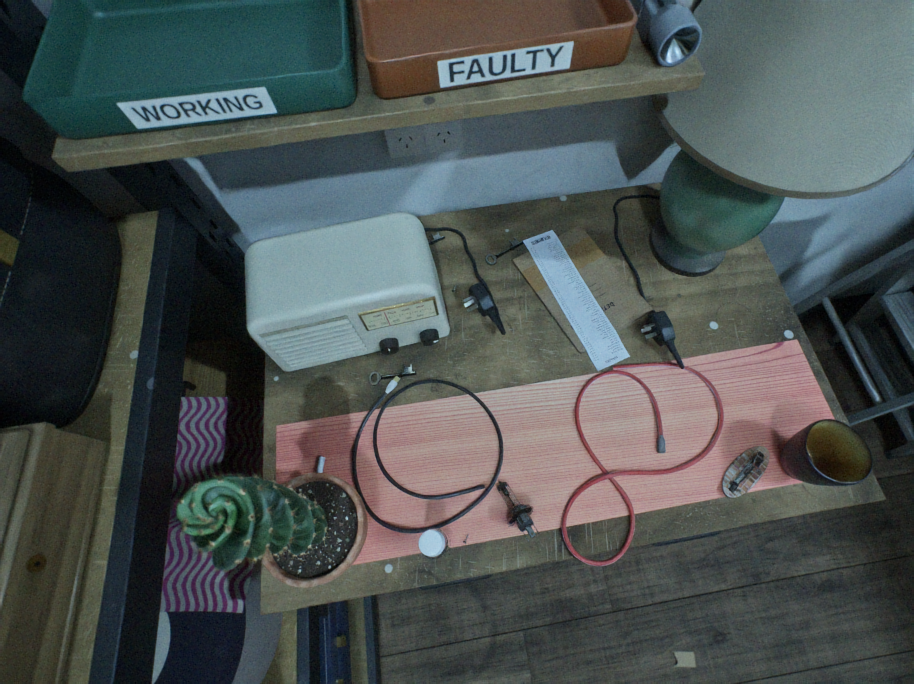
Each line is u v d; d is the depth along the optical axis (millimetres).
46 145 657
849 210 1171
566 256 846
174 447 572
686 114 531
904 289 1277
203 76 437
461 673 1352
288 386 759
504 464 704
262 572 650
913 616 1397
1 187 475
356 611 1330
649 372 759
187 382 883
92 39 458
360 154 763
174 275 628
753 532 1493
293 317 615
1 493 407
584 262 841
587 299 810
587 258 844
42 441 437
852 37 409
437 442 718
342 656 1223
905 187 1120
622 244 860
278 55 448
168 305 604
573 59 424
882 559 1458
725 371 758
